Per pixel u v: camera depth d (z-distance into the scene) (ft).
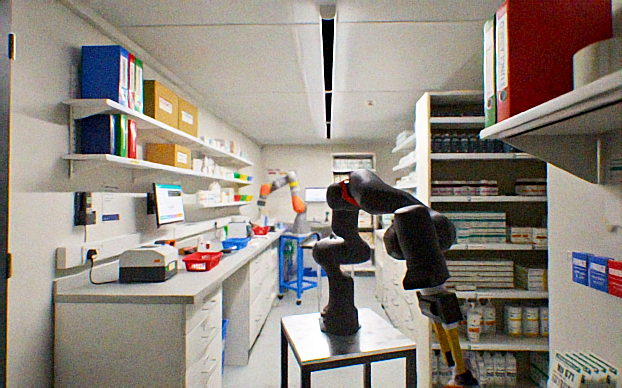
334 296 4.557
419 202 3.108
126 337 4.886
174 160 7.307
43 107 4.782
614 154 2.266
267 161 19.896
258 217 19.343
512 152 6.693
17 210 4.380
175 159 7.331
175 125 7.381
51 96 4.920
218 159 11.904
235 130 14.610
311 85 9.341
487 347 6.496
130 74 5.701
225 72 8.355
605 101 1.450
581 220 2.570
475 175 7.332
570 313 2.689
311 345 4.180
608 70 1.589
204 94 10.099
